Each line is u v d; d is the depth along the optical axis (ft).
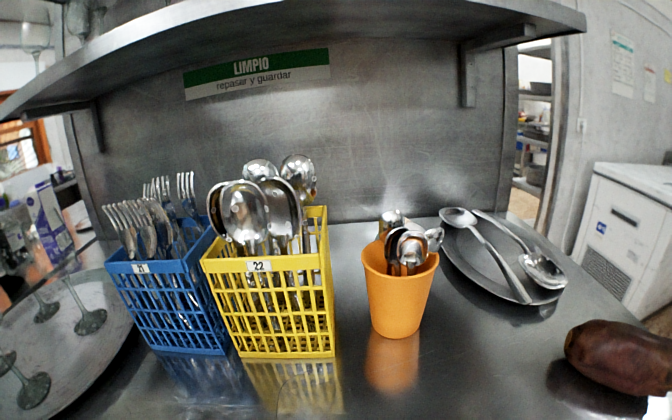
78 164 1.683
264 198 0.688
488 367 0.755
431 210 1.918
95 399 0.636
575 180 4.161
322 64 1.513
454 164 1.777
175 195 1.847
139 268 0.737
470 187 1.846
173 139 1.676
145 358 0.864
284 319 1.078
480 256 1.343
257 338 0.993
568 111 3.617
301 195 0.966
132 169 1.750
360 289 1.244
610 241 3.395
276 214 0.761
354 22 1.121
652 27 2.480
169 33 0.839
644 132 3.603
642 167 3.338
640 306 2.630
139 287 0.776
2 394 0.453
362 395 0.743
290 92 1.583
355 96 1.599
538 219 4.837
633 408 0.395
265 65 1.505
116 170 1.746
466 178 1.818
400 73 1.535
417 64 1.508
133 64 1.091
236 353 0.924
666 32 2.386
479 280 1.109
